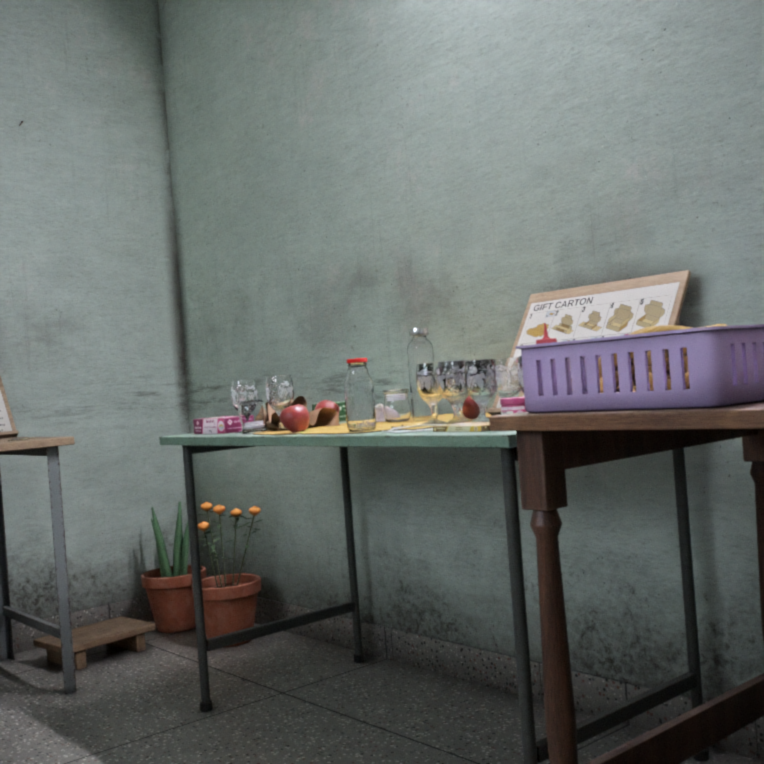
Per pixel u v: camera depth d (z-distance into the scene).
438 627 2.785
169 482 3.790
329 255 3.086
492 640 2.620
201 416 3.782
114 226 3.693
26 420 3.436
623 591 2.277
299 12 3.136
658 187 2.142
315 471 3.212
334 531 3.148
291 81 3.190
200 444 2.443
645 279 2.124
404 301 2.819
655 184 2.147
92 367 3.608
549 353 1.437
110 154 3.697
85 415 3.580
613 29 2.210
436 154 2.680
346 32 2.954
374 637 3.004
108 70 3.709
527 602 2.515
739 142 1.989
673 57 2.095
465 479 2.665
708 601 2.105
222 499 3.695
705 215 2.058
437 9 2.646
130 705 2.697
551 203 2.377
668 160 2.119
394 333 2.862
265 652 3.139
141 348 3.741
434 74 2.669
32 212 3.488
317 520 3.218
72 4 3.627
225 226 3.564
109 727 2.528
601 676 2.339
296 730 2.403
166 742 2.387
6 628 3.297
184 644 3.316
